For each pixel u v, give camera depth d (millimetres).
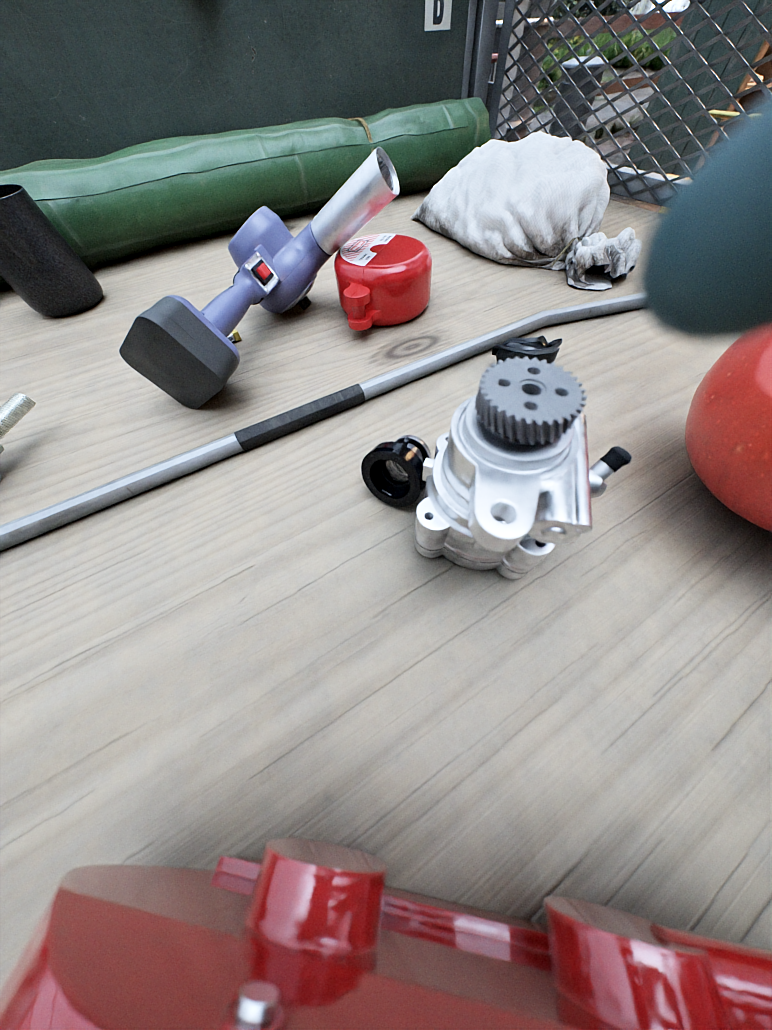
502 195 413
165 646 181
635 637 175
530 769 146
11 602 199
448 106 585
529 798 140
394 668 171
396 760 149
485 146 481
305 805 142
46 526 219
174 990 69
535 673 167
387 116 560
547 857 130
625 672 166
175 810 142
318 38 534
